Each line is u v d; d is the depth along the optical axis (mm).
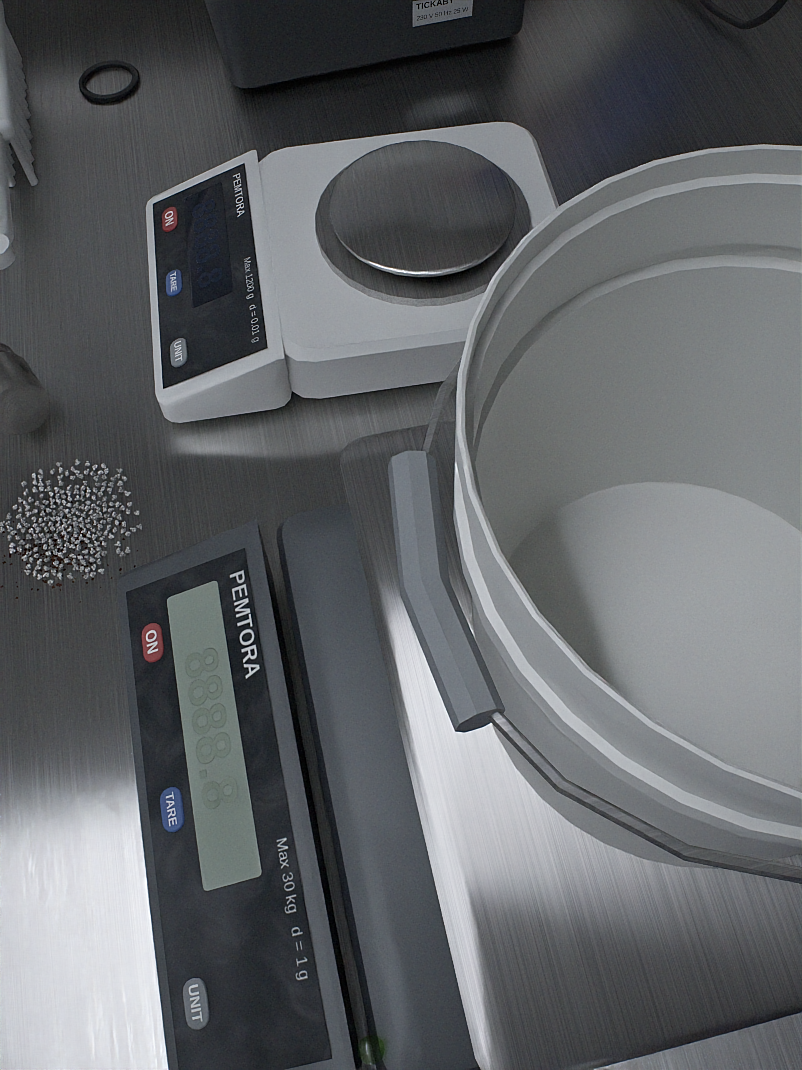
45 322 663
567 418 397
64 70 789
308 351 580
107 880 492
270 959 424
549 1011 363
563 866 388
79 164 735
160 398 599
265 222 628
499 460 363
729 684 419
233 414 615
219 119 756
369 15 731
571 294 339
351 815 446
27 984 469
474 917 380
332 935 430
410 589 292
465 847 392
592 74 776
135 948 477
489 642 320
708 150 307
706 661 424
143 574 528
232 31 712
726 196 321
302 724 530
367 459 478
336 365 588
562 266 314
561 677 252
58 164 736
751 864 246
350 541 512
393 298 589
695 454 446
